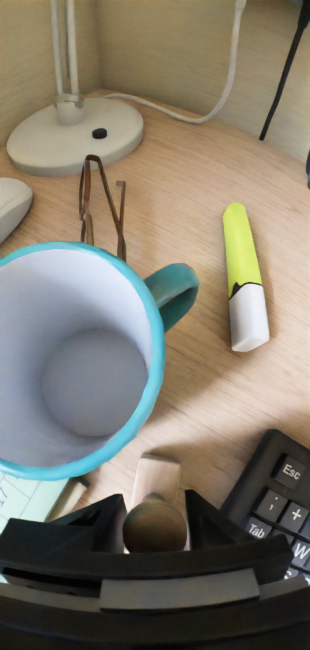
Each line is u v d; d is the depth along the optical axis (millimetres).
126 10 205
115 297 108
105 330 164
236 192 228
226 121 304
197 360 167
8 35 165
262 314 147
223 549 51
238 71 231
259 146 266
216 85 262
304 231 217
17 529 57
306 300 189
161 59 259
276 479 123
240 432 152
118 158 234
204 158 245
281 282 193
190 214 212
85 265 93
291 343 175
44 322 129
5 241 193
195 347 170
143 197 216
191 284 104
